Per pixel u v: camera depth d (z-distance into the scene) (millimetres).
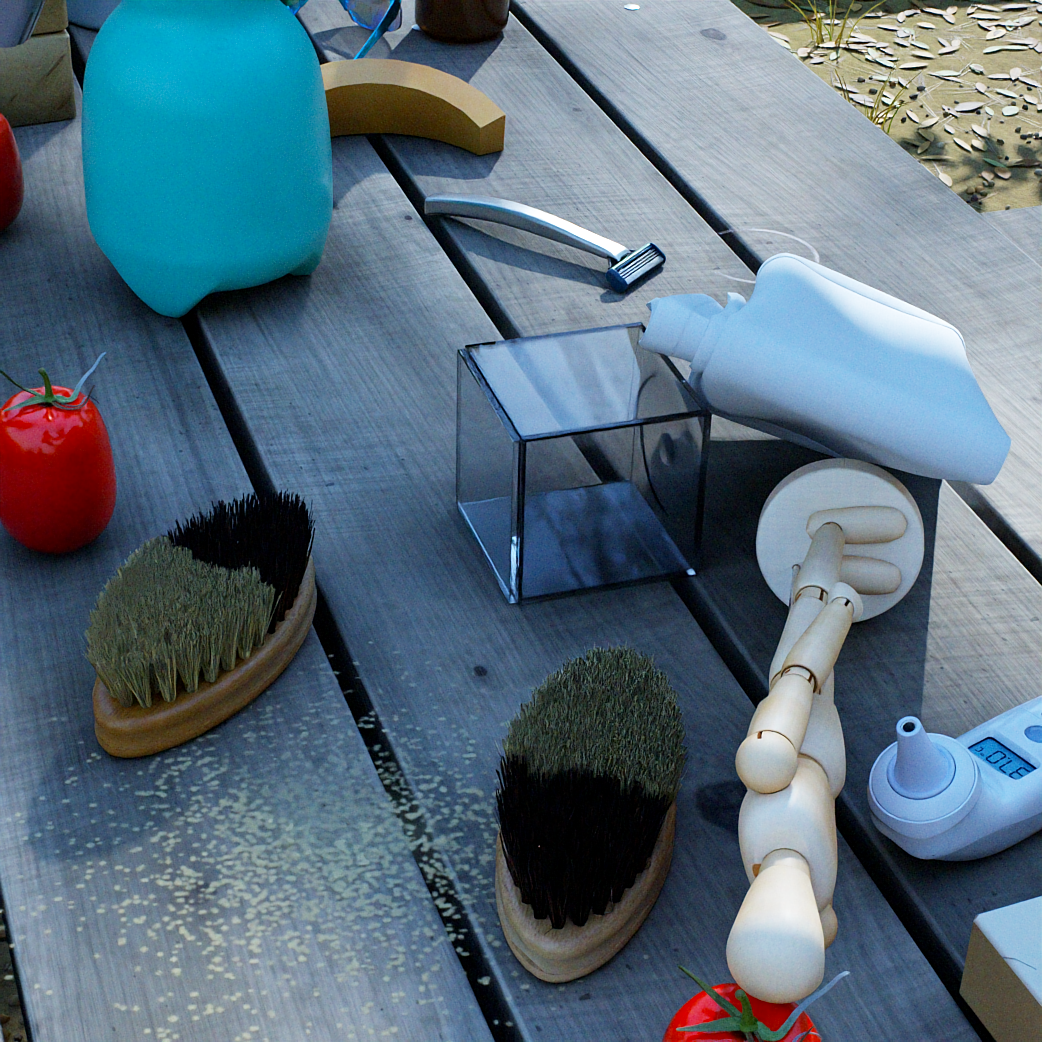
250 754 775
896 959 697
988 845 727
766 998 581
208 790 758
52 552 865
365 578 868
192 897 713
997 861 737
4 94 1220
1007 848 743
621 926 688
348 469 936
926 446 750
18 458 838
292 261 1038
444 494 921
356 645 830
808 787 631
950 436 748
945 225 1155
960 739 751
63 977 681
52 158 1199
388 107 1221
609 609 854
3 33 1032
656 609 855
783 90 1307
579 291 1080
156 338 1029
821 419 756
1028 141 3116
